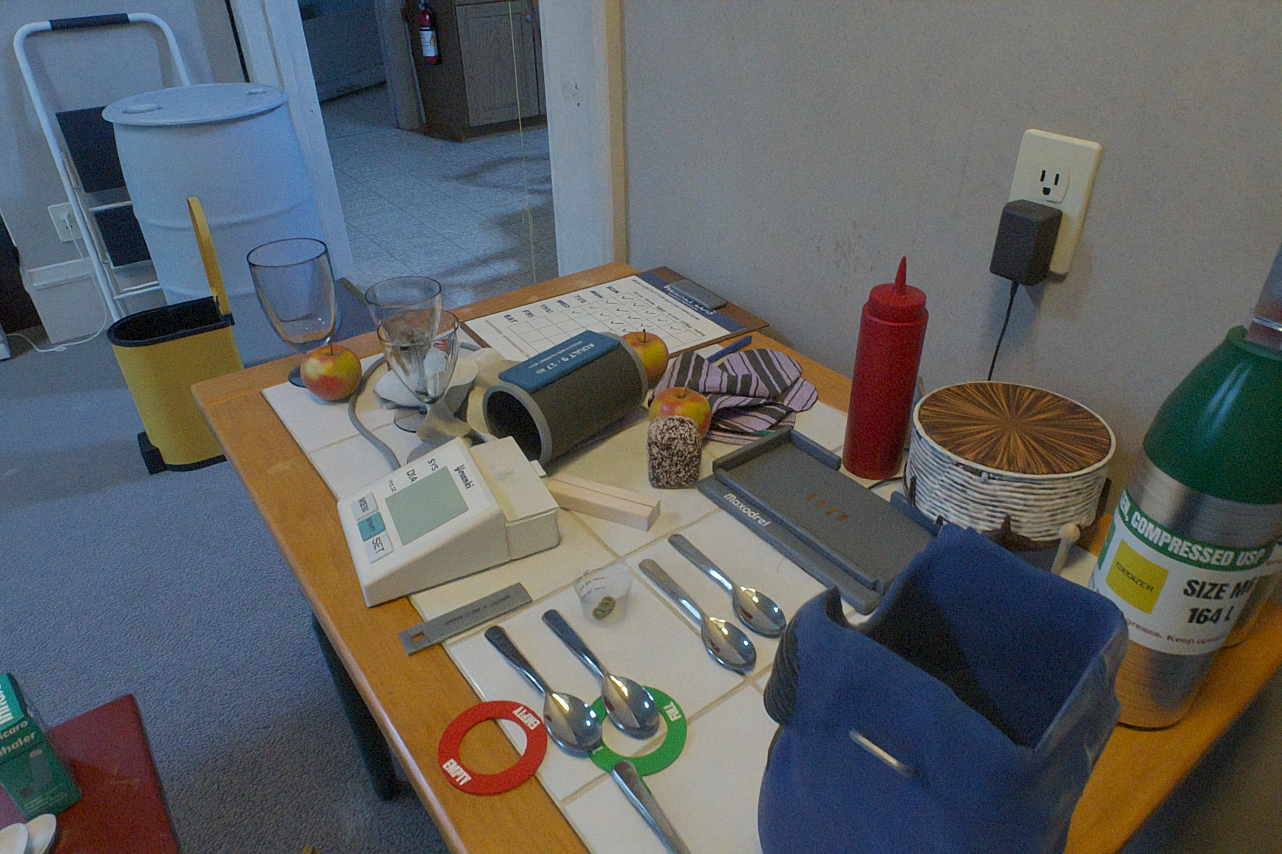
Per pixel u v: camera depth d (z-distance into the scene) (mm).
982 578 393
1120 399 732
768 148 972
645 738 545
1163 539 473
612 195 1227
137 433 2225
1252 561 462
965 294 824
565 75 1229
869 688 329
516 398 821
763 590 657
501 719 559
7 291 2688
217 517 1925
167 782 1355
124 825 577
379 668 596
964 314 833
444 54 4459
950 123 774
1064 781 321
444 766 525
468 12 4248
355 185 4030
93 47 2423
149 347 1894
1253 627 618
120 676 1539
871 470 769
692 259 1160
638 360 827
